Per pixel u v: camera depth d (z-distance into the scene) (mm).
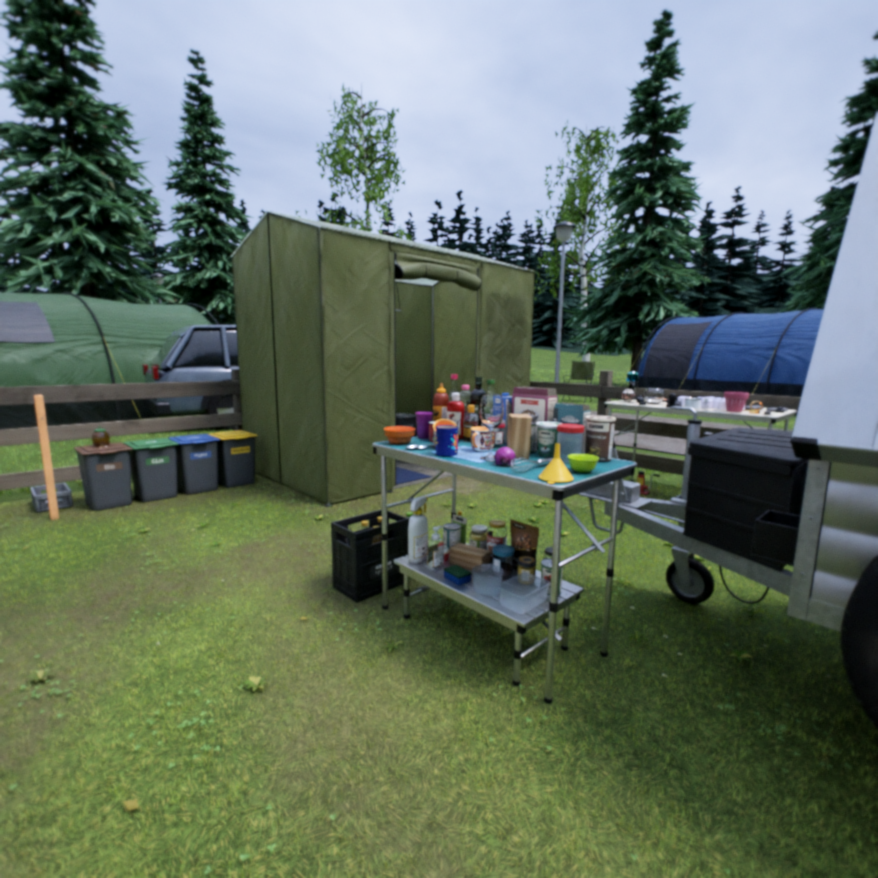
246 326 4157
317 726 1436
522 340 4779
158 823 1136
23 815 1152
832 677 1681
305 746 1363
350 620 2008
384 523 2029
